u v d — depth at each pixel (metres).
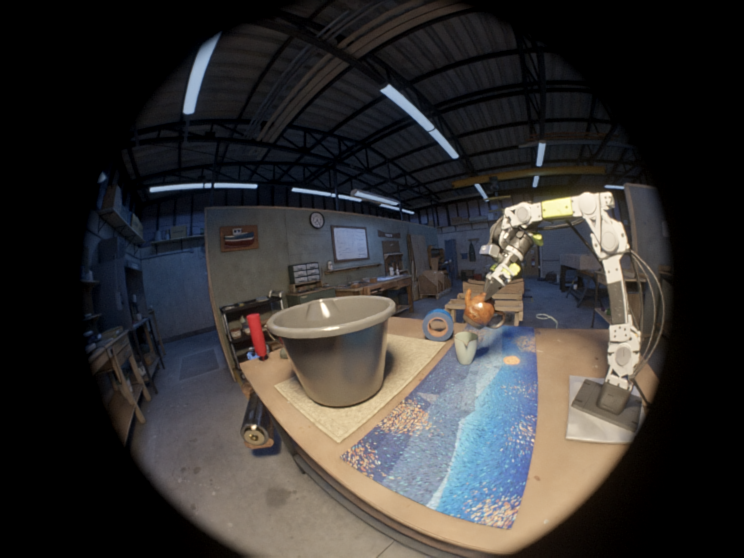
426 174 6.036
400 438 0.333
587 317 2.041
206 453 0.733
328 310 0.681
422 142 4.259
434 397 0.452
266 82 1.453
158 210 2.614
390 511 0.171
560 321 2.256
